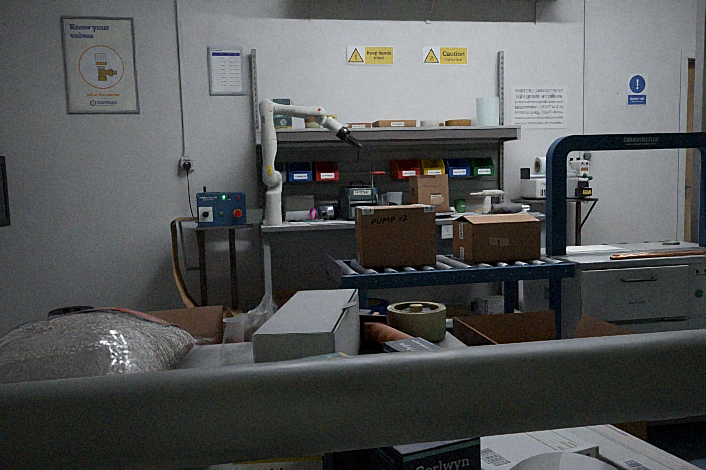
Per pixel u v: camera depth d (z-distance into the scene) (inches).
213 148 168.61
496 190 170.86
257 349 28.70
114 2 161.12
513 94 182.04
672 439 107.90
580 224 185.05
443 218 156.65
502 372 9.03
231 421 8.25
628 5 186.00
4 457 7.78
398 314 40.30
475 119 180.83
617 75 187.36
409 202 179.54
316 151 171.98
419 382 8.79
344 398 8.55
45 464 7.90
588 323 46.49
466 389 8.84
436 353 9.26
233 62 167.36
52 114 160.87
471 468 16.34
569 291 105.24
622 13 185.89
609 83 187.14
